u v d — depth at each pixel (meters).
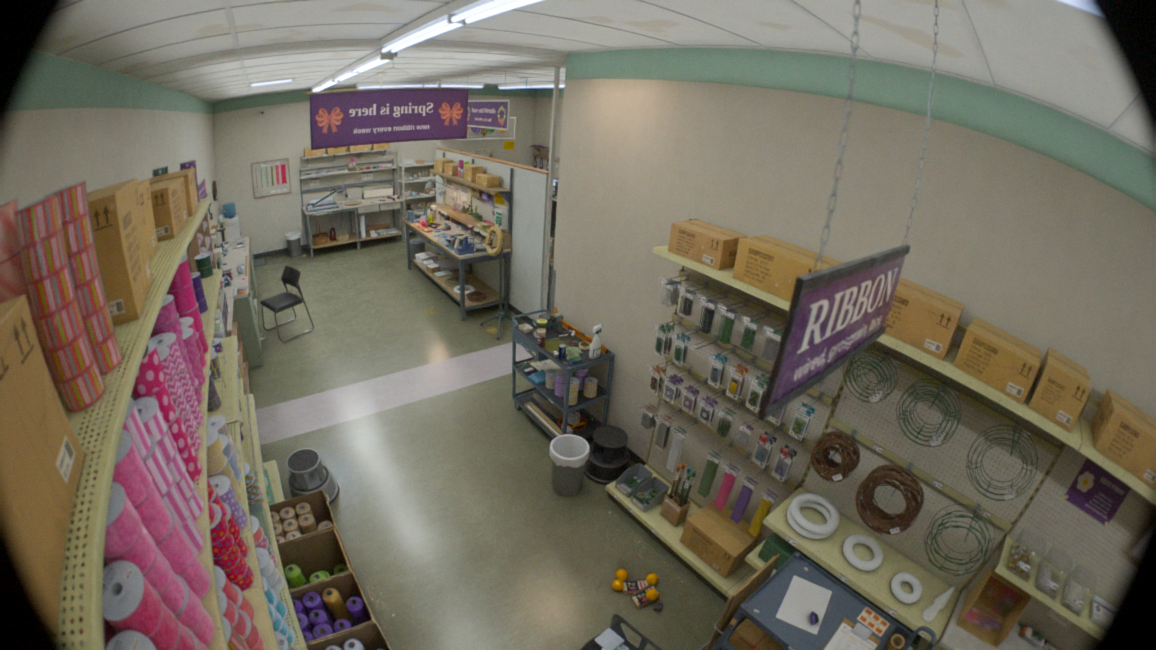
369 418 4.140
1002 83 1.152
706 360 2.963
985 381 1.376
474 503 3.365
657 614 2.594
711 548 2.737
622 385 3.834
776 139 2.274
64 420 0.396
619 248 3.508
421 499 3.335
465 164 6.368
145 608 0.406
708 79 2.507
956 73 1.346
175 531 0.668
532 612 2.569
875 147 1.844
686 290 2.698
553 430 3.988
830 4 1.116
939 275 1.733
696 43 2.373
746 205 2.541
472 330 5.912
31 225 0.370
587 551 3.045
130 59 1.330
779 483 2.649
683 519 3.123
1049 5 0.418
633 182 3.230
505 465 3.779
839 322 0.727
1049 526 1.254
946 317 1.493
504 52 3.530
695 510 3.245
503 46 3.157
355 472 3.489
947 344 1.506
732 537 2.727
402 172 8.861
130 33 0.956
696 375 3.003
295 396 4.290
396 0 1.557
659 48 2.725
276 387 4.380
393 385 4.667
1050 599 1.036
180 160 3.594
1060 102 0.936
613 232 3.522
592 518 3.328
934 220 1.697
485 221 6.420
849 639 1.552
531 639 2.393
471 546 2.996
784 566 1.979
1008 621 1.301
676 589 2.772
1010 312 1.463
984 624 1.393
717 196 2.689
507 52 3.527
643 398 3.653
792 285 2.060
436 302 6.613
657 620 2.553
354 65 3.716
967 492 1.664
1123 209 0.870
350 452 3.692
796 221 2.307
